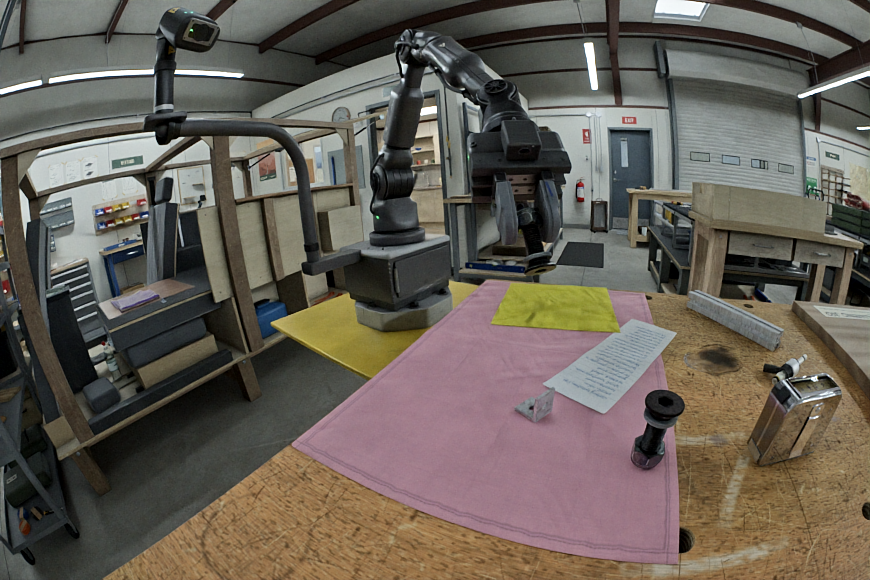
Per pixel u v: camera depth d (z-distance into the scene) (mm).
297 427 1494
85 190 2588
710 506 132
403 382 335
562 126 5912
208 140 1281
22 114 1437
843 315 242
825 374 124
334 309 870
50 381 665
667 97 4690
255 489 195
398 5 4017
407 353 393
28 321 596
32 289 618
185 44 260
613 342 365
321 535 163
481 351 384
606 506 164
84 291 2397
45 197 1204
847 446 92
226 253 1468
